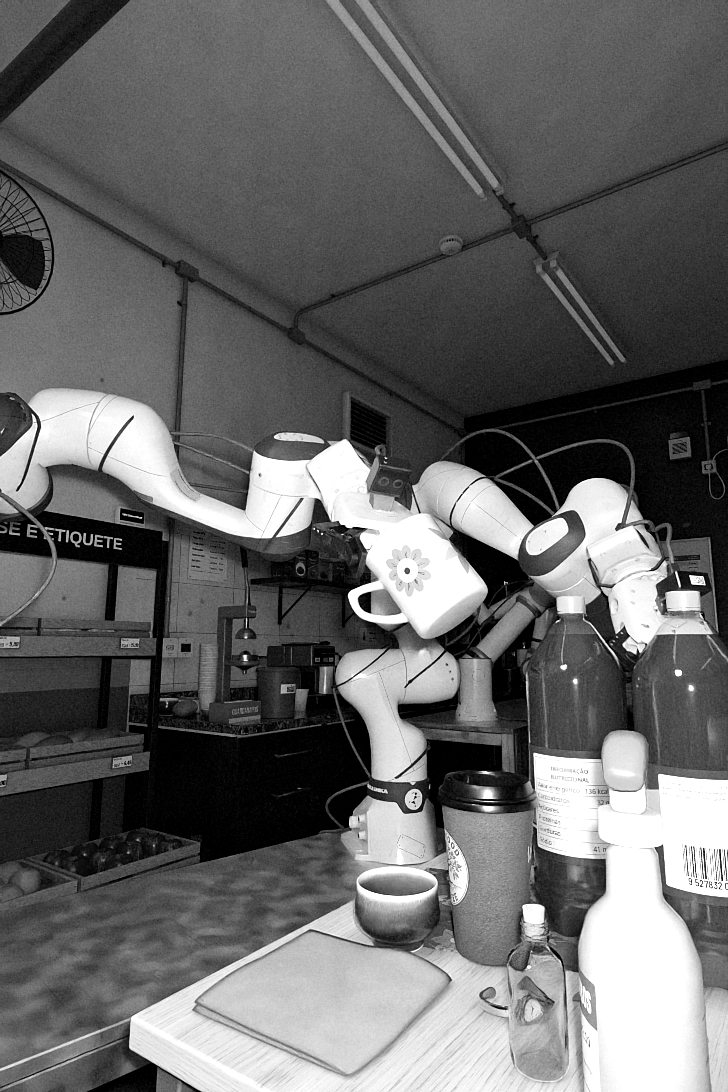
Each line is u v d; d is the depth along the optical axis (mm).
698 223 2672
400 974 537
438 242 2804
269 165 2360
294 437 894
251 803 2063
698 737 557
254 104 2095
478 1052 459
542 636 2830
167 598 2535
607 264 2960
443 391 4432
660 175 2402
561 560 903
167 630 2517
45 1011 699
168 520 2603
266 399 3148
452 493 1119
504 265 2971
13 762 1794
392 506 777
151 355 2613
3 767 1732
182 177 2423
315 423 3444
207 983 551
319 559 3111
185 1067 462
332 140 2243
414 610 625
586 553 896
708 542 3829
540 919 454
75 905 986
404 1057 453
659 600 766
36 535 1840
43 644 1826
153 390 2605
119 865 1689
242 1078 432
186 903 995
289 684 2266
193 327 2810
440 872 824
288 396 3284
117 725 2332
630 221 2661
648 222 2667
